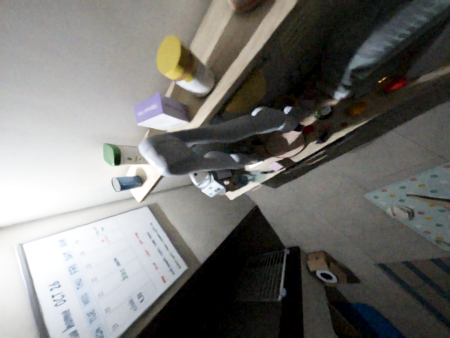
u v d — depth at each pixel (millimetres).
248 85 427
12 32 175
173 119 301
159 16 230
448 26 339
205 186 823
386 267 1264
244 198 1842
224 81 262
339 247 1442
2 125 249
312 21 396
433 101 958
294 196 1588
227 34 242
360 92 535
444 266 1074
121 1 197
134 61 266
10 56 190
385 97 543
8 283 420
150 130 431
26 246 487
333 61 436
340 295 1528
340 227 1402
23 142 290
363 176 1231
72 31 198
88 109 299
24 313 399
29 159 328
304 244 1633
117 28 218
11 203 417
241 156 617
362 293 1411
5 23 168
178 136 244
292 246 1719
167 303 590
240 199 1752
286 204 1656
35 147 311
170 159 203
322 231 1500
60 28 191
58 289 458
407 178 1091
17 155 307
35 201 462
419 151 1033
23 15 169
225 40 246
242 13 222
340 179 1325
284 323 928
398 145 1084
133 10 210
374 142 1152
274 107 650
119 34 225
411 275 1185
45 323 402
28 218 522
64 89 250
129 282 571
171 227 885
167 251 751
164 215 922
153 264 667
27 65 204
